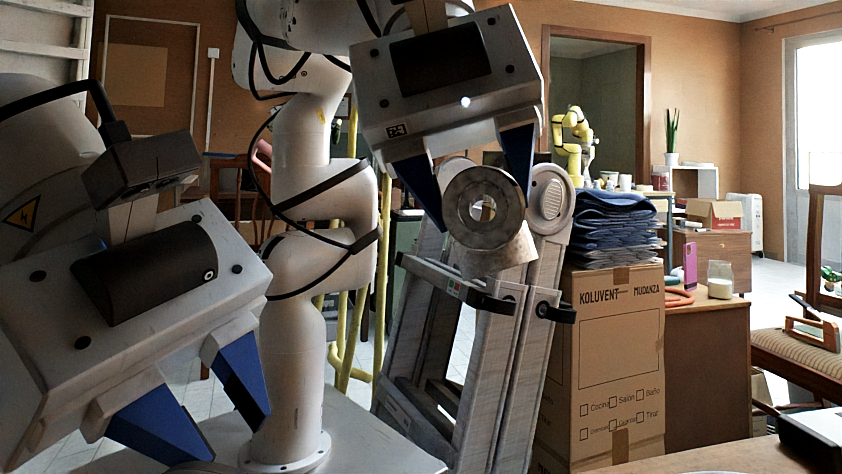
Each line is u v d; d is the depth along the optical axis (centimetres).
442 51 35.4
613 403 122.7
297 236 82.4
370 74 37.3
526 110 36.1
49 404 27.1
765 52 563.7
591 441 119.0
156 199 33.4
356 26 48.8
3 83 37.2
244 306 35.8
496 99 35.7
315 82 81.9
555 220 117.5
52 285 29.8
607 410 121.7
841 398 151.0
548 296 115.3
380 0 42.7
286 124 83.6
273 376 78.6
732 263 374.3
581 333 119.1
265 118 413.4
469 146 39.2
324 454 80.5
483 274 30.8
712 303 166.2
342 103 871.0
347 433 88.0
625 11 541.5
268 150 175.8
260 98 83.7
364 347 279.3
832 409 56.3
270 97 87.6
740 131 586.1
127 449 84.2
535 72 35.8
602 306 122.5
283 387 78.4
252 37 69.9
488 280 111.1
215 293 33.6
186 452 28.6
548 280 116.3
